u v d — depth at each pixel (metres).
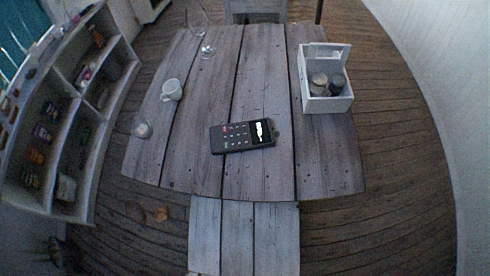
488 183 0.417
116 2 1.645
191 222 0.538
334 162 0.417
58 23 0.812
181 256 0.697
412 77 1.561
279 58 0.654
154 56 1.858
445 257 0.402
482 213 0.351
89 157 0.948
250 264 0.437
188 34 0.777
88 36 1.263
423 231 0.650
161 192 0.977
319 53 0.608
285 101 0.541
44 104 0.649
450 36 0.969
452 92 0.995
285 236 0.514
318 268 0.661
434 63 1.229
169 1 2.597
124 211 0.829
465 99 0.833
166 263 0.638
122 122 1.316
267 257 0.458
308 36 0.732
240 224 0.547
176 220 0.863
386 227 0.763
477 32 0.648
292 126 0.500
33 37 0.570
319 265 0.675
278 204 0.599
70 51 1.026
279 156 0.438
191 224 0.533
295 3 2.474
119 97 1.365
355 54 1.771
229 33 0.762
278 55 0.664
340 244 0.752
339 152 0.433
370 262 0.620
